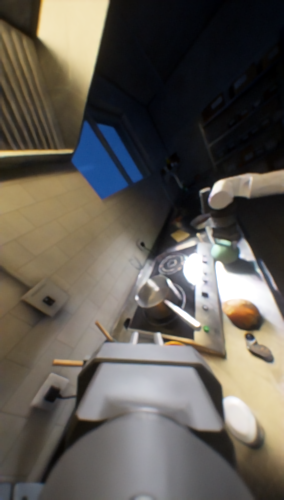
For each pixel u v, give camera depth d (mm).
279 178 338
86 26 421
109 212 922
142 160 1918
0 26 404
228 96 2173
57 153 642
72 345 529
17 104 491
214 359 383
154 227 1400
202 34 1908
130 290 865
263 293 436
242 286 496
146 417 56
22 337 429
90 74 490
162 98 2409
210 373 95
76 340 545
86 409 66
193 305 481
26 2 425
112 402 68
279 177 338
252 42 1811
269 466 228
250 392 300
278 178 339
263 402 280
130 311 790
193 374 88
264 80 1960
